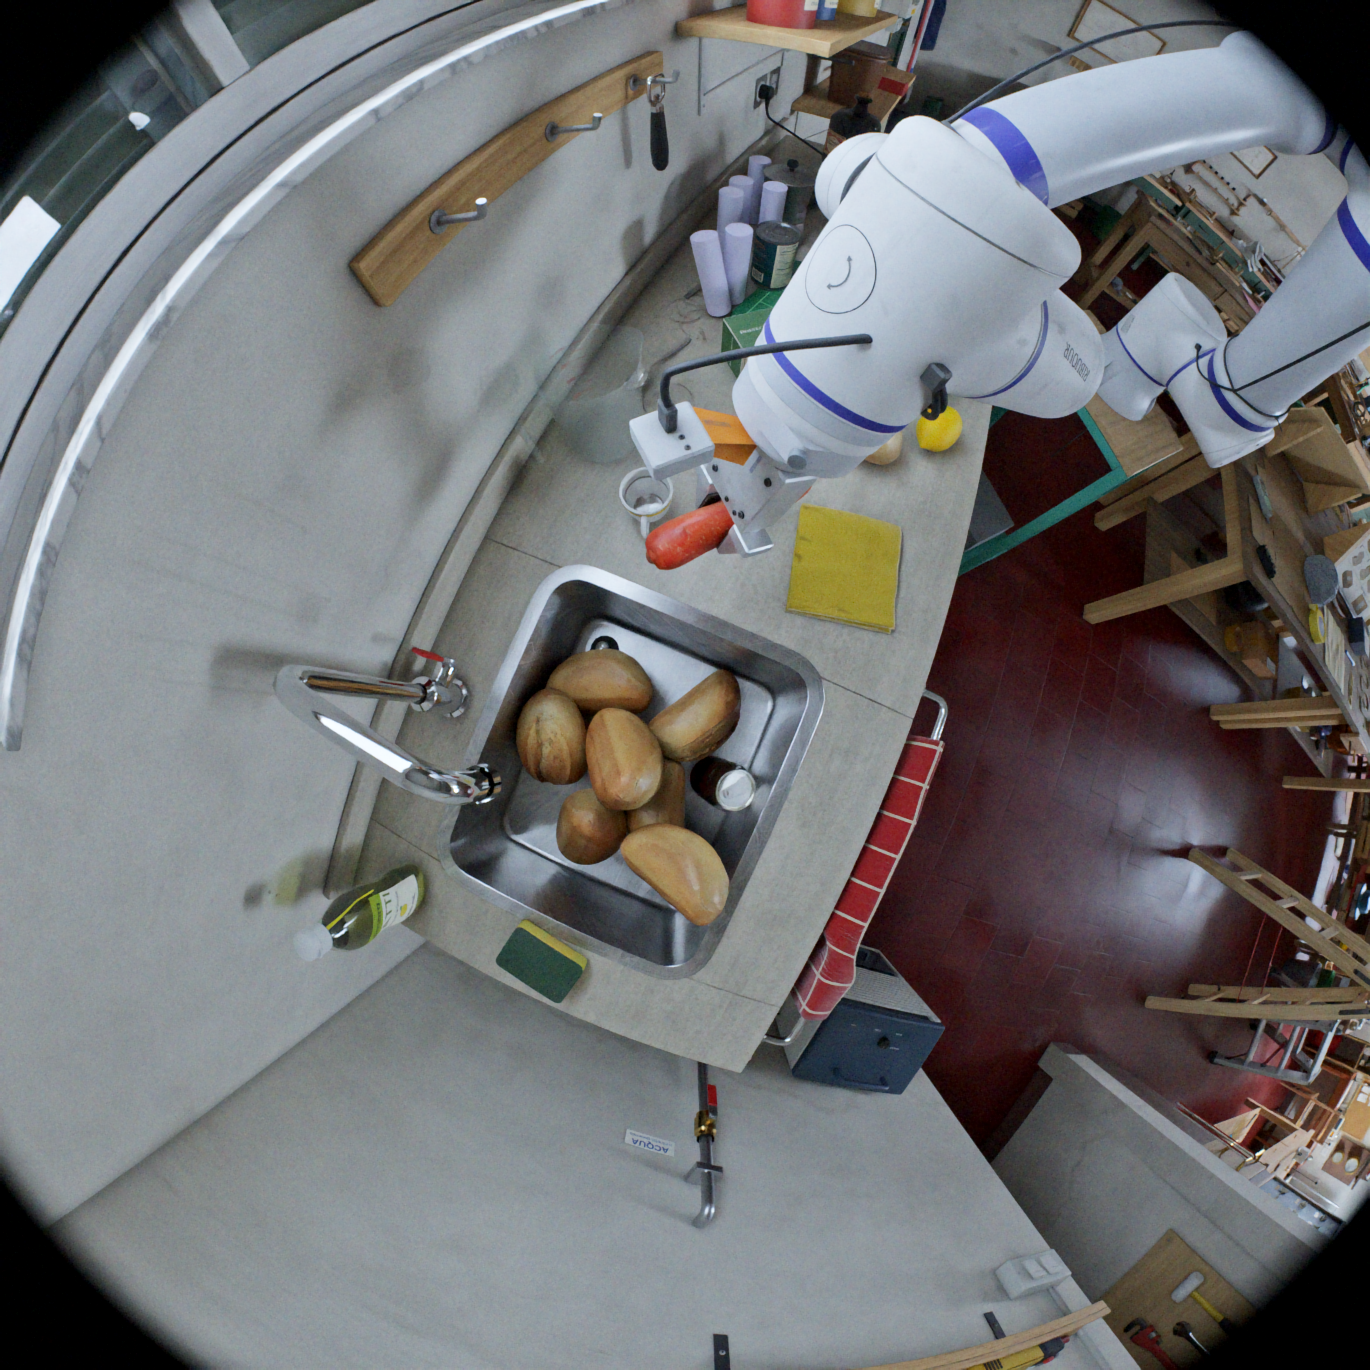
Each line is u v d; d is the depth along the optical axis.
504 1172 0.410
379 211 0.191
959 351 0.159
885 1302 0.264
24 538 0.087
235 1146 0.213
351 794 0.479
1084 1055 1.183
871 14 0.247
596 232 0.432
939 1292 0.267
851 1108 0.796
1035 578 1.490
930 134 0.086
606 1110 0.622
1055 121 0.114
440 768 0.242
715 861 0.498
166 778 0.218
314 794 0.416
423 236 0.230
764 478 0.299
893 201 0.114
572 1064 0.714
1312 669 1.471
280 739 0.345
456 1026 0.674
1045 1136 1.013
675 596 0.554
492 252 0.319
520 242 0.340
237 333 0.159
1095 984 1.328
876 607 0.549
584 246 0.432
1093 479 1.540
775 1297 0.284
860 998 0.941
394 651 0.491
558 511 0.564
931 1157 0.630
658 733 0.609
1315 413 0.468
